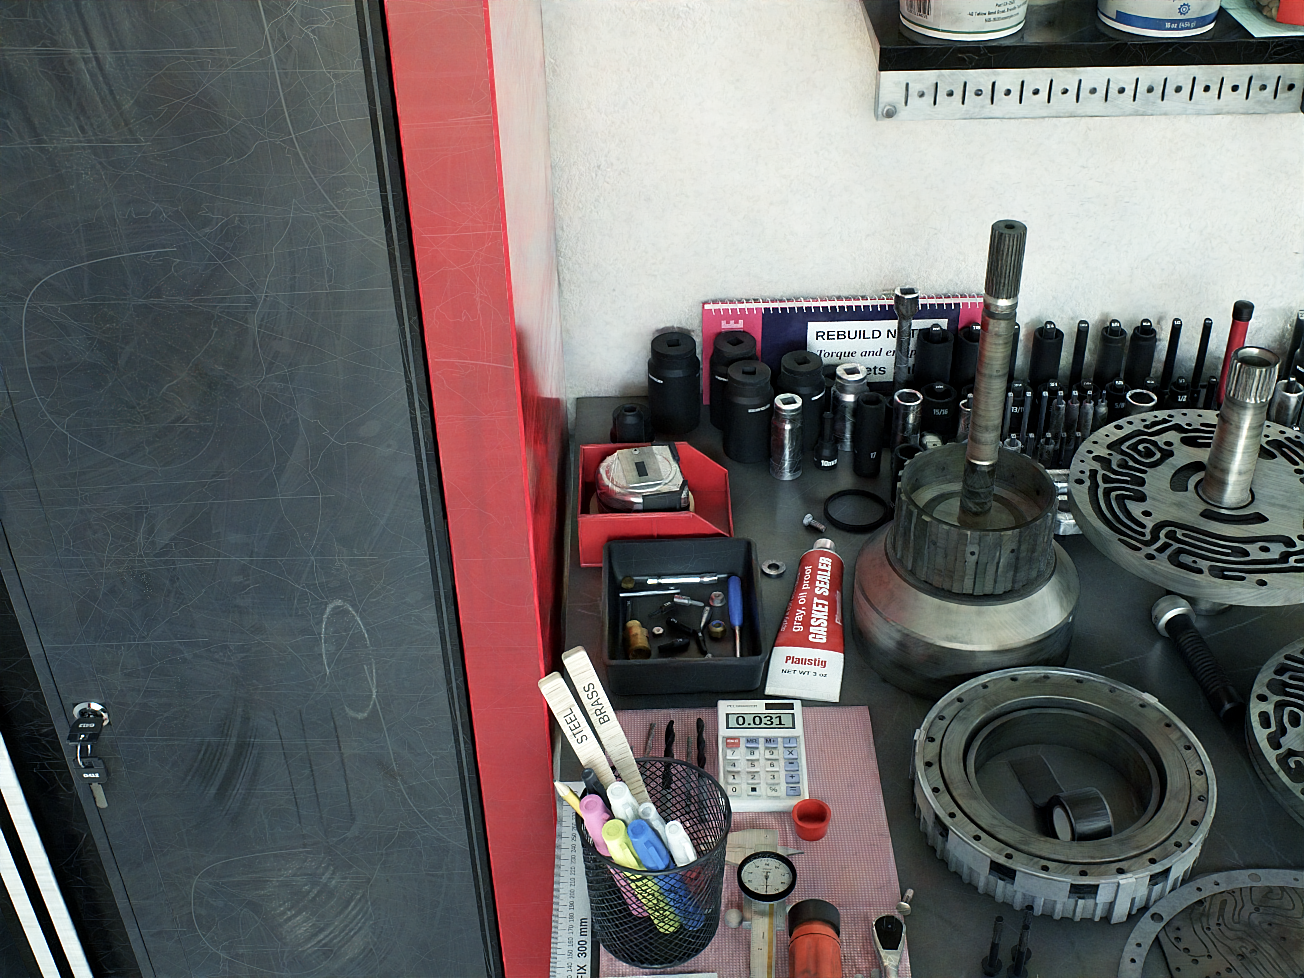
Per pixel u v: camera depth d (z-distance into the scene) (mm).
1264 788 1114
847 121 1396
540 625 1129
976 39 1168
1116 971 990
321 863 1275
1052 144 1412
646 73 1366
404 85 886
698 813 1020
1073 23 1198
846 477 1437
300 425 1023
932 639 1161
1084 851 1018
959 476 1235
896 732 1168
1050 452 1420
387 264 955
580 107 1384
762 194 1436
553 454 1327
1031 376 1496
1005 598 1161
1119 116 1397
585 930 1024
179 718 1176
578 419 1525
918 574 1174
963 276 1490
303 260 952
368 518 1068
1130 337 1482
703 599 1294
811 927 981
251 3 858
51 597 1105
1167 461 1266
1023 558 1146
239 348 988
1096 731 1130
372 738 1192
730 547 1302
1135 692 1139
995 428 1131
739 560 1309
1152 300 1509
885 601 1187
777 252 1472
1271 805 1100
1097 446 1286
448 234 942
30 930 1313
